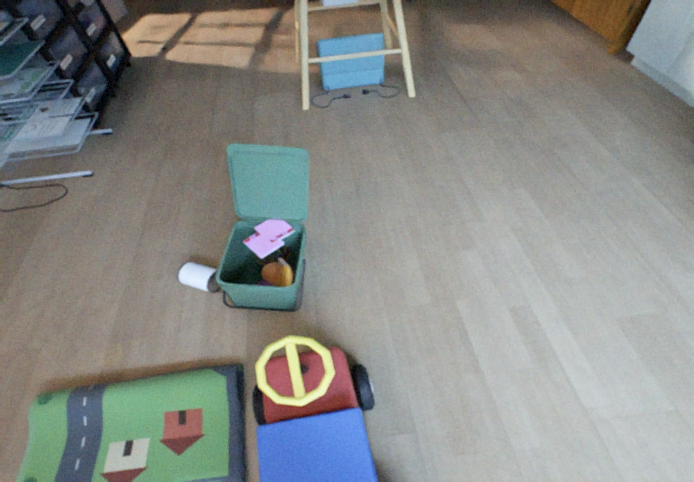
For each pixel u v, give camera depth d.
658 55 1.680
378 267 1.198
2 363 1.076
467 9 2.506
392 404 0.927
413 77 1.966
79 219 1.447
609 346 0.980
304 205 1.050
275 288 0.954
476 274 1.154
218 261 1.262
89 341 1.102
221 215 1.403
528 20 2.324
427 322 1.063
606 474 0.802
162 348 1.071
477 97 1.798
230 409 0.922
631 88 1.753
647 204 1.285
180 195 1.494
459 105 1.764
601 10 1.935
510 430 0.870
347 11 2.639
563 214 1.284
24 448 0.923
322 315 1.102
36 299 1.215
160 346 1.075
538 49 2.068
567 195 1.340
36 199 1.545
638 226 1.227
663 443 0.830
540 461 0.826
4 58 1.351
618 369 0.940
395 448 0.864
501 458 0.836
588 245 1.193
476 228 1.272
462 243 1.235
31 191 1.581
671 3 1.575
